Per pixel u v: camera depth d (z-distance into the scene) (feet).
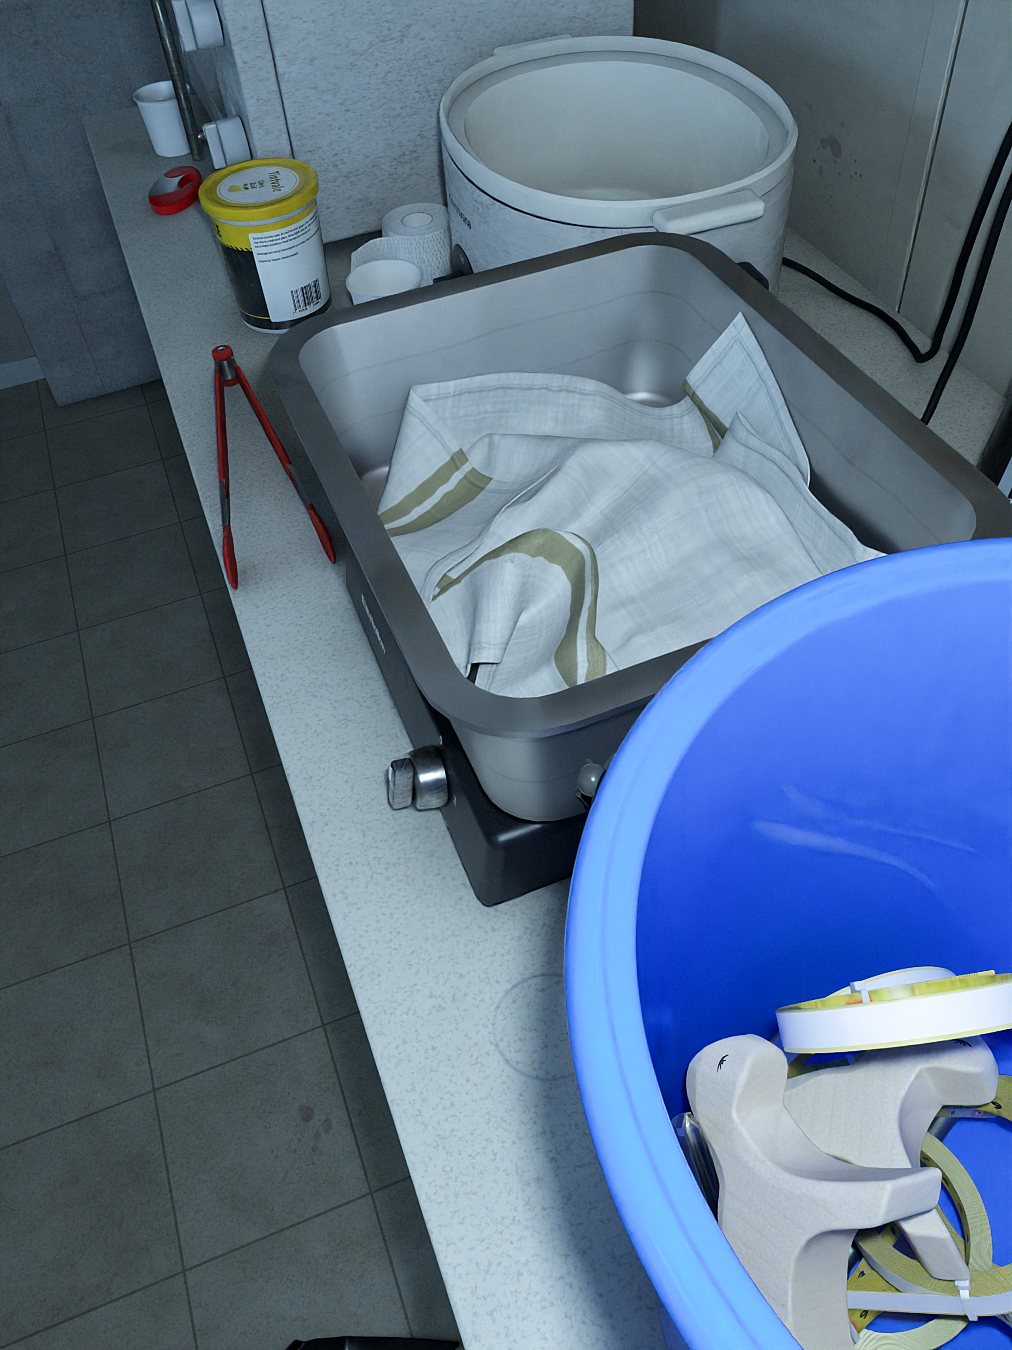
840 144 3.065
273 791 5.701
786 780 1.165
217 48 3.178
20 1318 4.123
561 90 2.922
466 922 1.804
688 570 1.884
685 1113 1.271
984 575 1.047
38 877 5.440
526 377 2.163
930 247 2.849
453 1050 1.660
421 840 1.917
